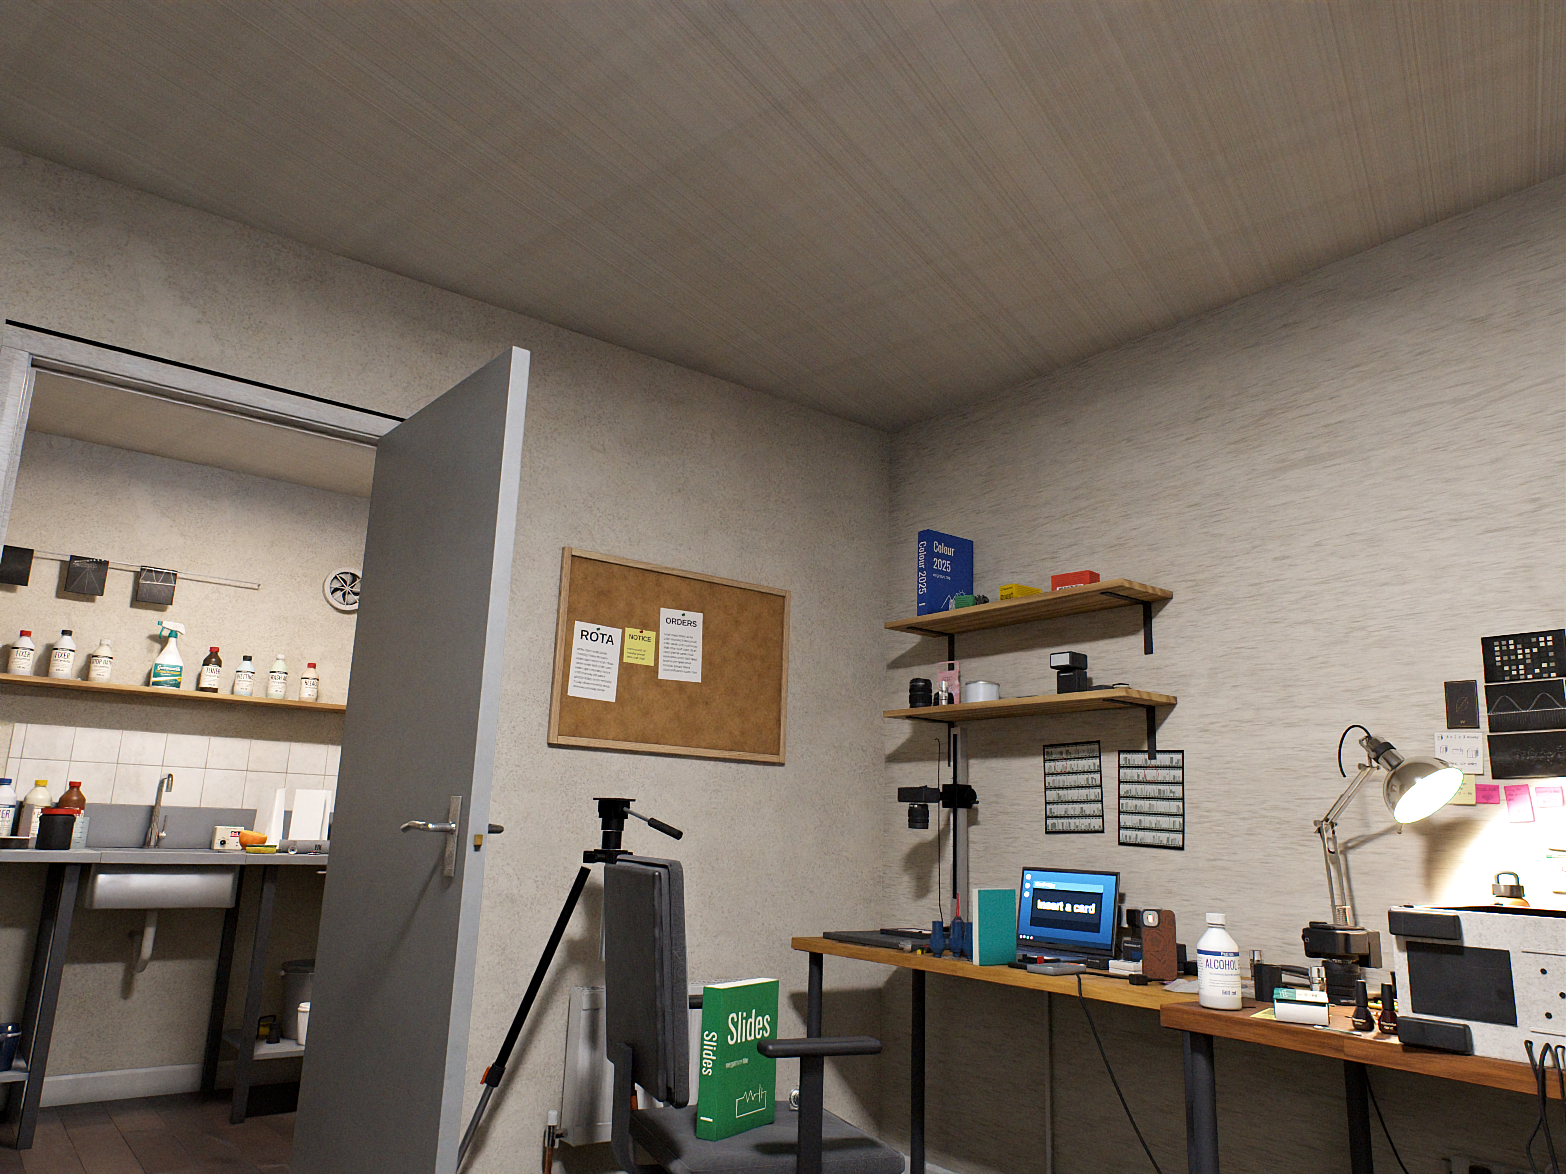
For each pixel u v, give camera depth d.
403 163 2.486
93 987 4.192
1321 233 2.631
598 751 3.134
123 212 2.610
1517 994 1.661
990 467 3.585
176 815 4.412
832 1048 2.013
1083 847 3.076
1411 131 2.256
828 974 3.498
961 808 3.330
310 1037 2.567
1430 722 2.417
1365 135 2.272
